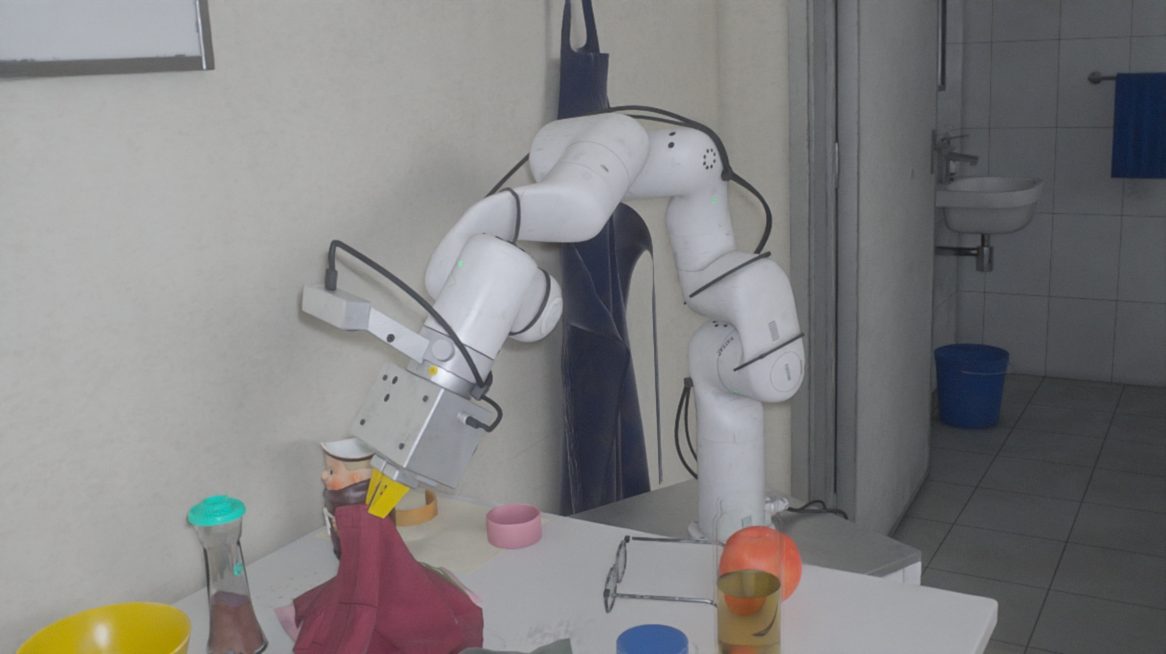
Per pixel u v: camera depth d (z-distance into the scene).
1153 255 4.010
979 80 4.198
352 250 0.937
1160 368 4.084
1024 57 4.093
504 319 1.008
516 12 1.660
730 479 1.490
